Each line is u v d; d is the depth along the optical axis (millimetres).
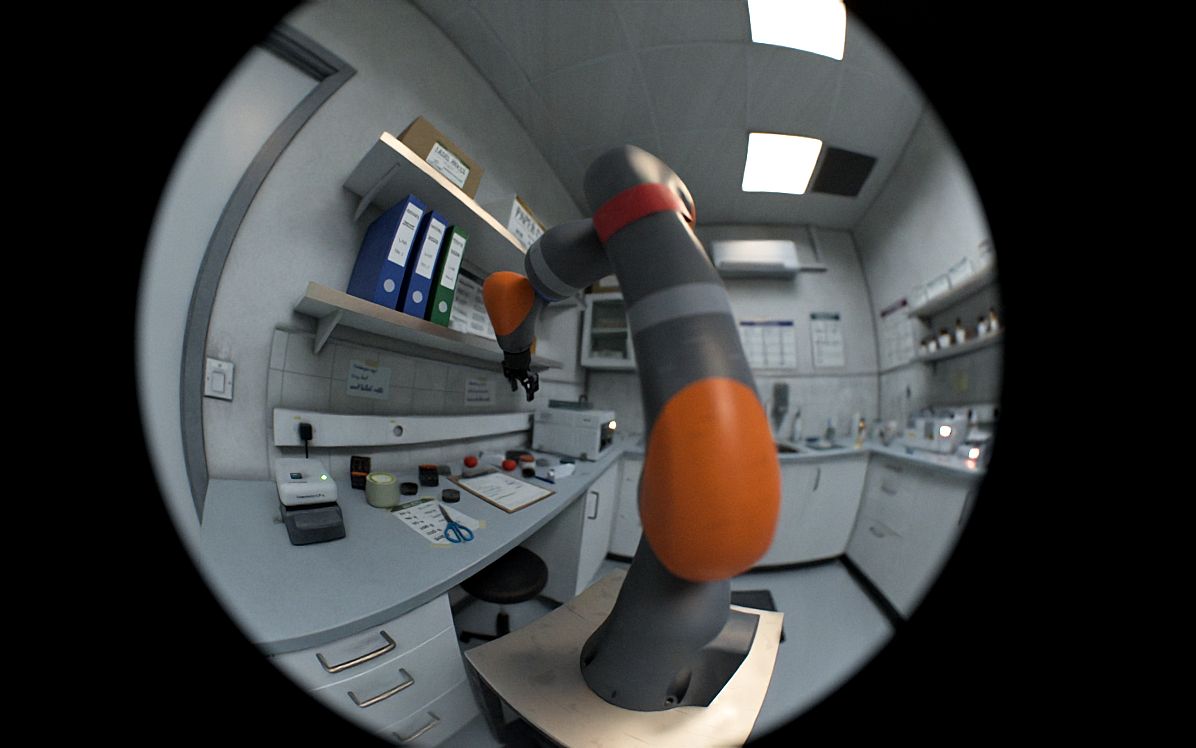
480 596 501
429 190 575
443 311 624
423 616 230
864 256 1266
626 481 1460
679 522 164
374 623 140
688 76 790
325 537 236
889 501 466
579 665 196
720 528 143
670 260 254
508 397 1283
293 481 228
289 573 115
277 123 205
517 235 914
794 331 1630
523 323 604
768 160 1166
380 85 438
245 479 216
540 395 1578
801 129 801
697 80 798
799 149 947
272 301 345
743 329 1834
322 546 220
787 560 867
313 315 450
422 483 628
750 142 1085
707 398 202
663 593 207
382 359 671
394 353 711
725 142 1175
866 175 764
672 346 243
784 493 1026
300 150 304
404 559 297
